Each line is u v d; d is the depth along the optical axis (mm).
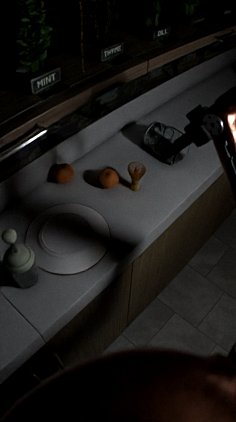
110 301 1205
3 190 1048
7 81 774
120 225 1085
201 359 374
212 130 638
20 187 1105
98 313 1178
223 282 1993
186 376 345
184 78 1526
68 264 979
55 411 316
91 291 963
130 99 1308
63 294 933
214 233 2215
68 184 1187
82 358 1374
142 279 1367
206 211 1572
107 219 1098
